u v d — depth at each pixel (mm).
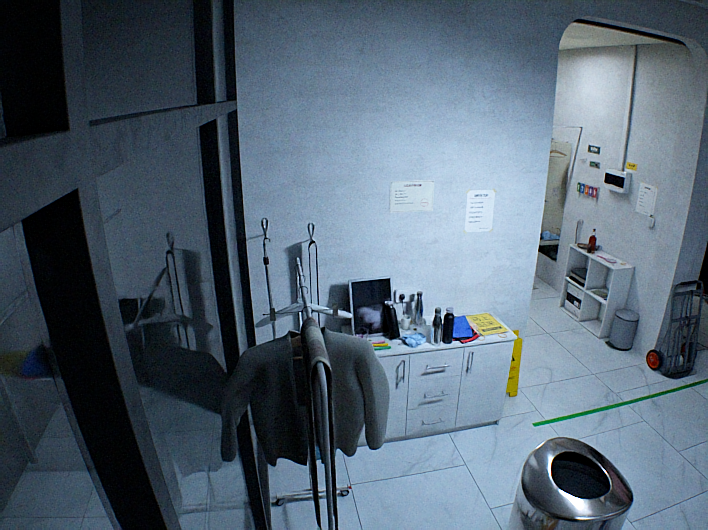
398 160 2879
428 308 3315
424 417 3148
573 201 5263
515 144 3009
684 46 3368
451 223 3114
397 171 2903
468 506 2649
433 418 3170
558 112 5361
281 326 3113
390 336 3005
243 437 1909
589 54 4639
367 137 2785
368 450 3130
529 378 3939
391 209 2982
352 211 2933
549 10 2720
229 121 2551
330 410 1364
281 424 1752
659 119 3808
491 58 2764
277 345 1607
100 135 403
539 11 2710
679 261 3741
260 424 1699
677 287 3848
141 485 467
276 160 2716
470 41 2698
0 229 228
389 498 2722
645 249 4171
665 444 3039
